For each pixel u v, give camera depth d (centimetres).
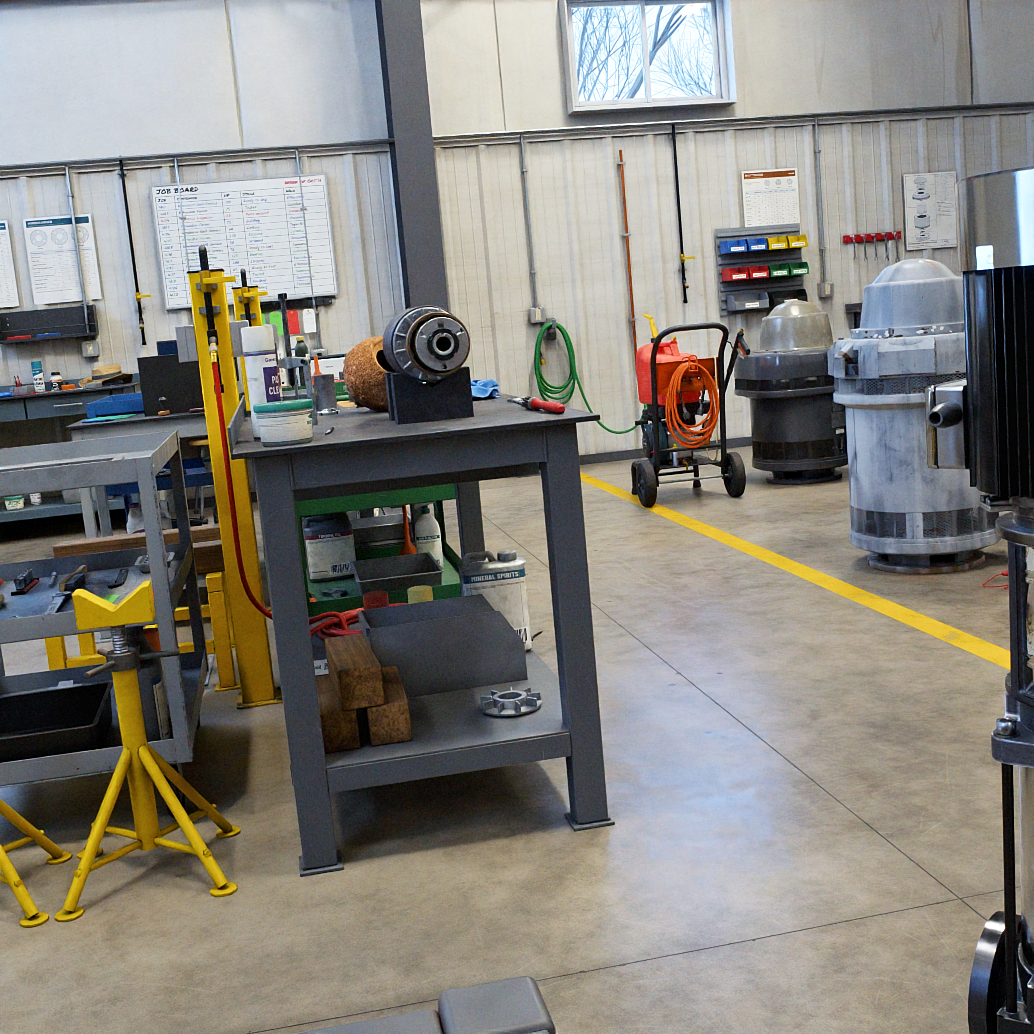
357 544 526.2
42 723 310.6
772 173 896.5
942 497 454.3
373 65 845.1
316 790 251.1
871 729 306.8
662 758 300.4
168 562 339.3
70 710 311.8
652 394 666.4
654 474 670.4
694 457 717.6
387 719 260.8
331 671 276.4
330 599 436.9
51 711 310.9
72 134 815.6
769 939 210.6
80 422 483.8
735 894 227.9
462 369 270.1
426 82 803.1
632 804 274.1
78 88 811.7
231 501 353.4
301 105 839.8
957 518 455.6
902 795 265.2
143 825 256.4
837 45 907.7
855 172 910.9
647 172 879.9
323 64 838.5
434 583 424.2
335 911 235.5
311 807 251.4
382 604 316.3
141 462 269.5
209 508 843.6
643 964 206.3
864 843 243.8
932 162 921.7
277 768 317.7
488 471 281.8
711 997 194.5
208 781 312.5
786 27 900.0
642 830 259.9
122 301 823.2
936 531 476.9
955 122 920.3
